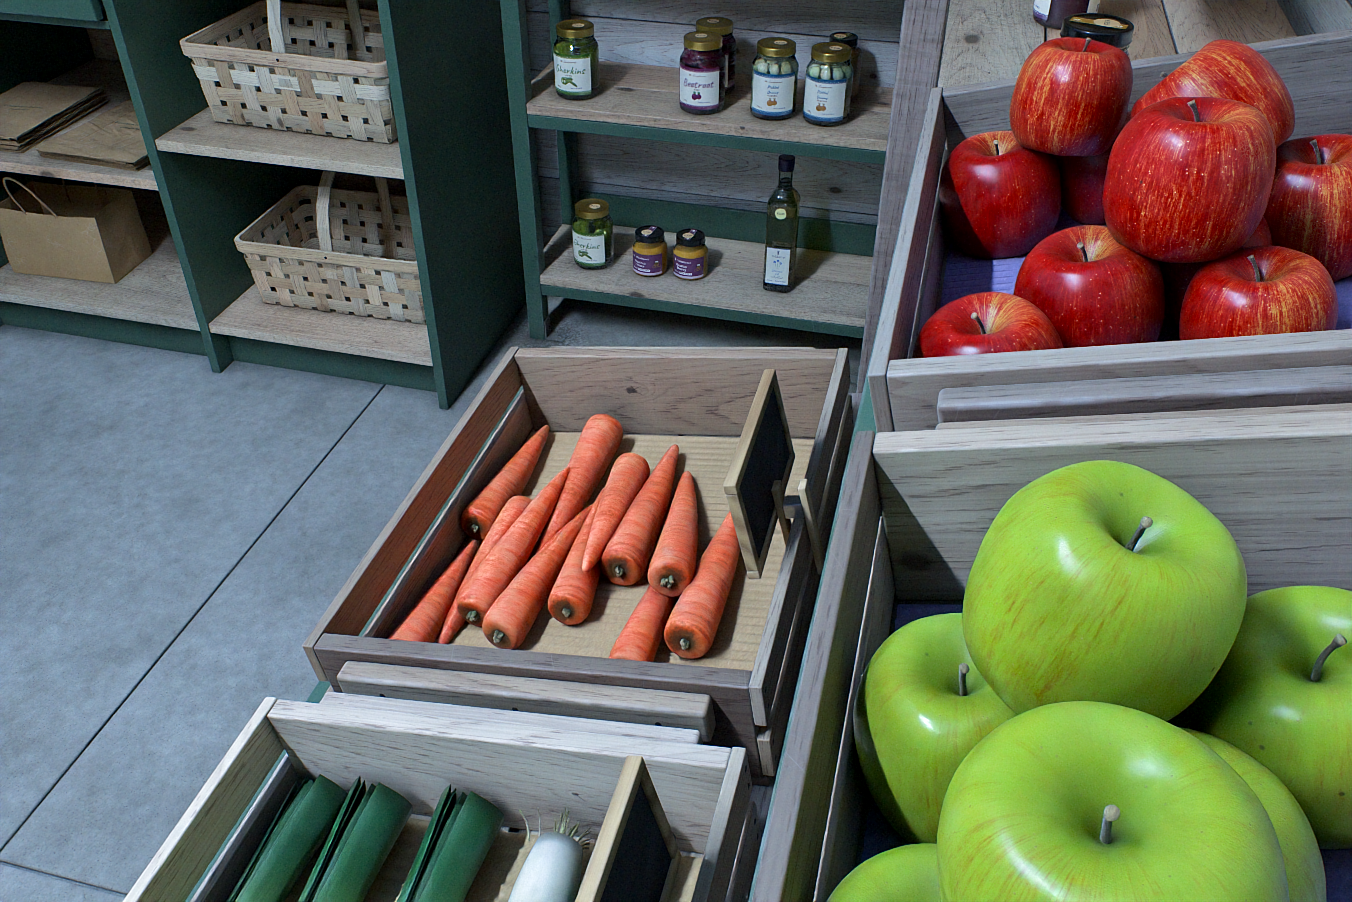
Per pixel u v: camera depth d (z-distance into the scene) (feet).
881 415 1.649
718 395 3.140
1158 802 0.790
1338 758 1.045
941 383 1.591
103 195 7.832
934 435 1.462
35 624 5.715
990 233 2.299
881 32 7.010
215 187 7.170
